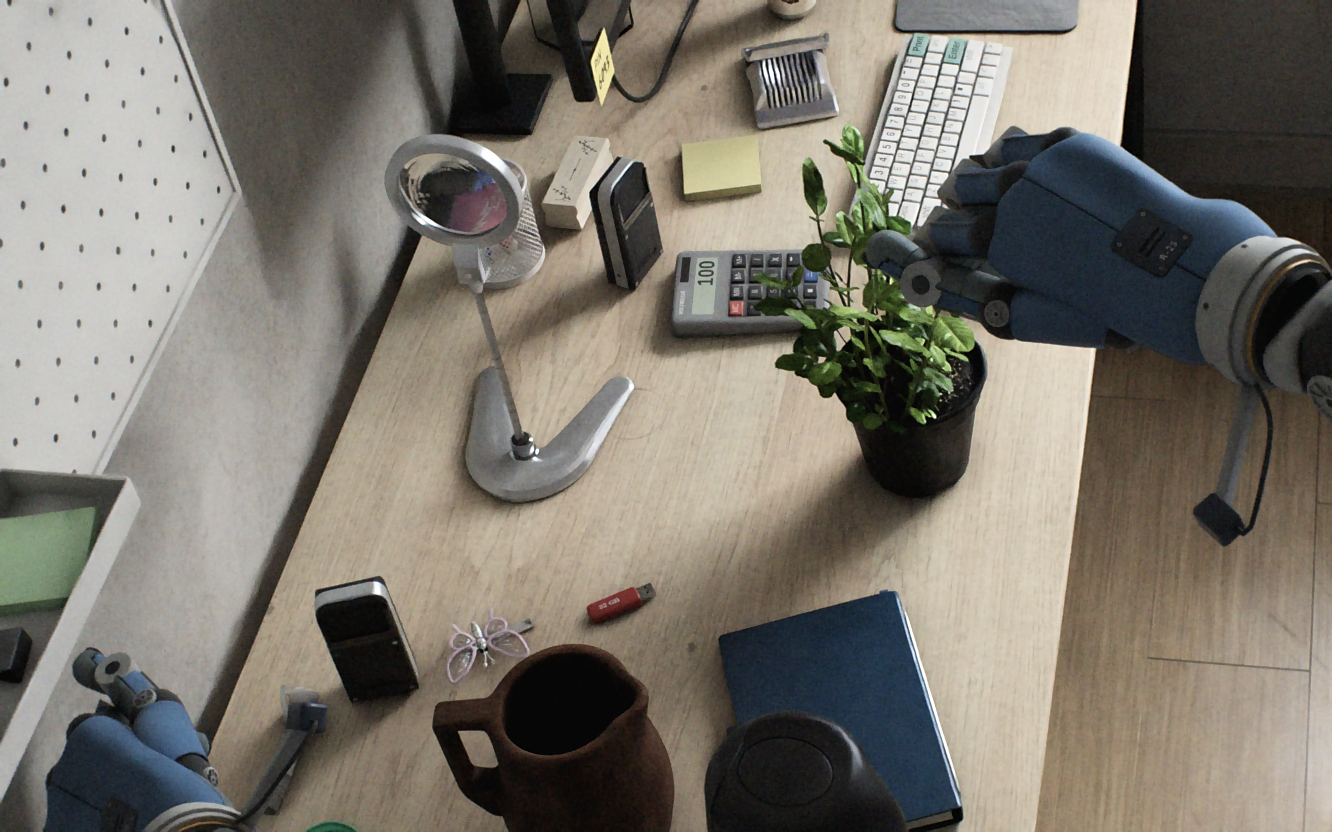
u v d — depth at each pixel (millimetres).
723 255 2104
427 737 1794
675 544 1895
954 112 2191
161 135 1684
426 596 1895
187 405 1811
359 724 1813
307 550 1950
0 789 1327
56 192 1541
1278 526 2734
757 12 2382
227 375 1879
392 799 1758
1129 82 2808
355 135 2113
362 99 2123
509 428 2002
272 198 1943
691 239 2152
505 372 1898
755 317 2044
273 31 1923
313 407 2057
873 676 1747
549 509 1942
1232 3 2939
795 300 2055
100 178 1599
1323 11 2916
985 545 1846
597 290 2122
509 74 2354
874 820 1347
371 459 2014
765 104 2253
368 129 2142
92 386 1607
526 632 1853
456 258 1799
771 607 1834
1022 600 1802
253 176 1903
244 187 1888
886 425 1800
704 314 2053
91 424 1608
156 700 1529
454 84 2362
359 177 2128
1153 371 2939
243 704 1844
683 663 1808
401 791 1762
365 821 1747
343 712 1824
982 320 1378
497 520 1942
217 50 1822
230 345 1881
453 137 1719
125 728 1508
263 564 1971
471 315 2124
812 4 2355
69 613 1397
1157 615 2670
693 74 2325
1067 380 1958
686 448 1968
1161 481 2810
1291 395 2875
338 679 1848
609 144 2223
